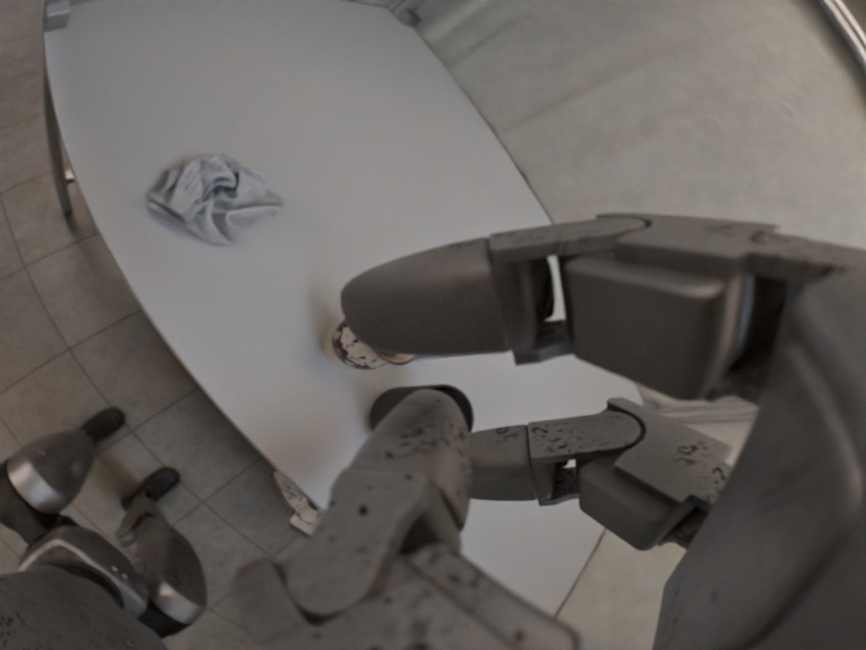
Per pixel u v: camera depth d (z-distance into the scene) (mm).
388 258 529
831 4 236
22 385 588
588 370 842
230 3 413
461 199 678
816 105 420
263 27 455
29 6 445
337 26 574
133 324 852
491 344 66
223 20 403
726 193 639
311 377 410
